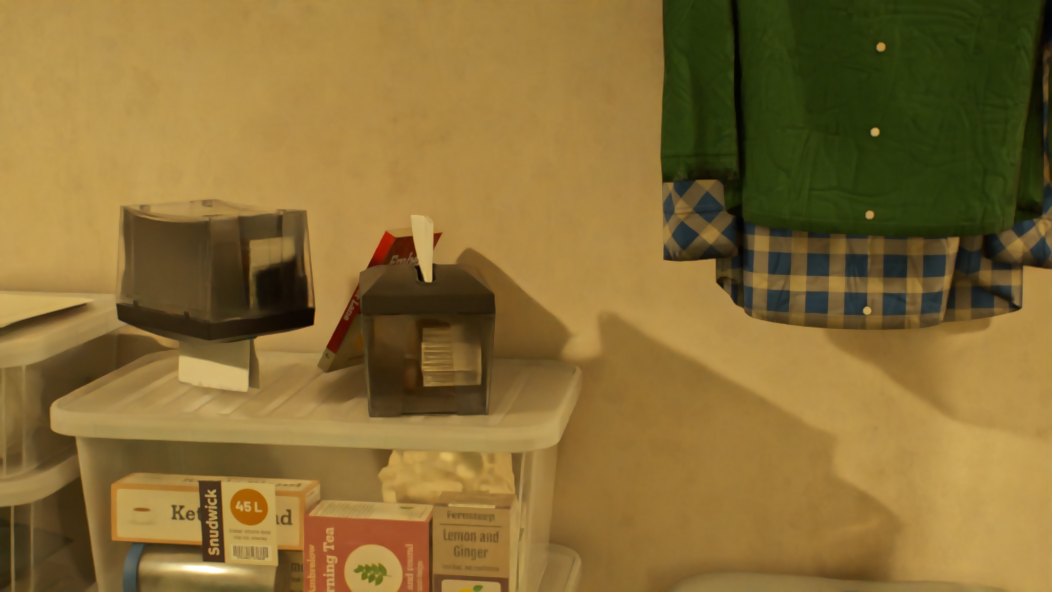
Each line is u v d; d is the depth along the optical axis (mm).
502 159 2018
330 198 2057
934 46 1684
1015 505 1997
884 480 2015
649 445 2050
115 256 2110
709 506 2051
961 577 2020
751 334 2009
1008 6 1667
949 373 1983
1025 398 1974
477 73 2006
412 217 1860
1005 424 1983
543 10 1982
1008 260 1786
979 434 1989
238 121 2058
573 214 2017
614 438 2055
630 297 2023
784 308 1828
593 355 2041
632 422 2048
